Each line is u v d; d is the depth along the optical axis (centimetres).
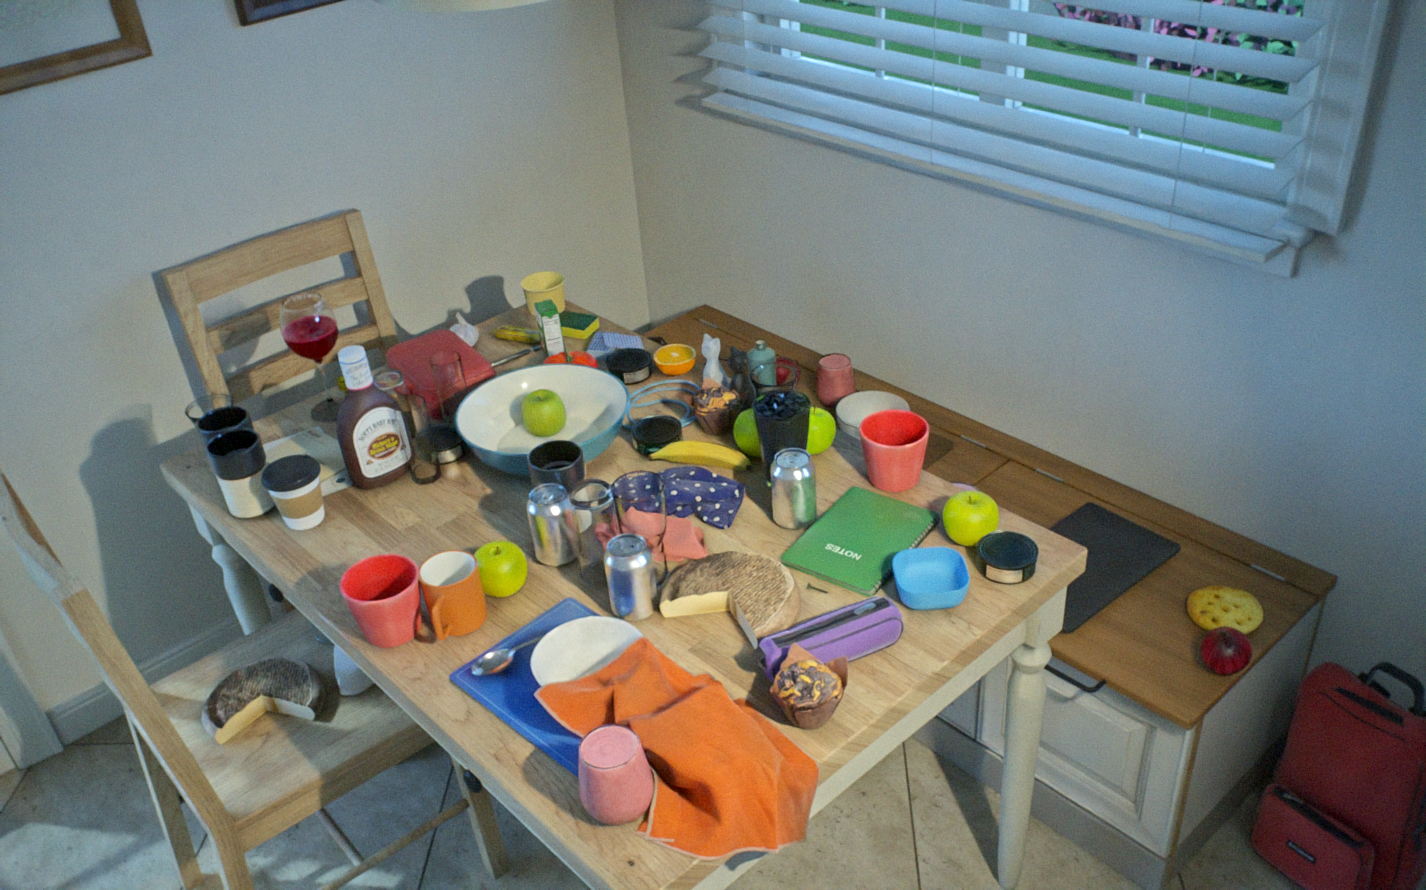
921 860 228.9
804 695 151.2
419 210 280.3
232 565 227.3
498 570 176.4
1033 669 190.3
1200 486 229.7
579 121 300.7
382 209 273.9
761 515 192.6
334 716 206.2
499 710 161.1
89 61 221.4
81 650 265.2
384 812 247.6
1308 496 213.9
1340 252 191.4
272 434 223.2
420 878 233.9
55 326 236.5
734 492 194.0
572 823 145.7
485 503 200.7
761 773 144.1
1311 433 208.3
